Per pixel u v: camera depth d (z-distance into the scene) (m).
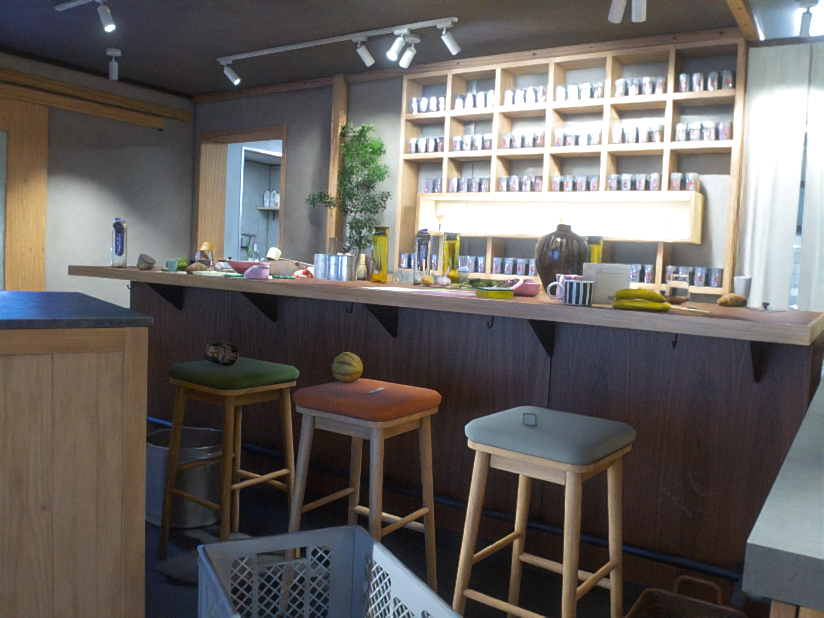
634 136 3.927
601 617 2.120
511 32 3.914
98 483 1.604
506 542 1.884
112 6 3.750
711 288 3.706
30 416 1.508
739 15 3.269
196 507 2.641
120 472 1.632
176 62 4.876
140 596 1.670
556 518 2.335
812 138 3.529
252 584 1.617
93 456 1.593
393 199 4.874
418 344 2.621
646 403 2.161
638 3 3.044
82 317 1.546
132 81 5.439
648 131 3.882
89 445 1.586
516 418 1.760
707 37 3.668
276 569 2.347
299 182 5.351
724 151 3.793
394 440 2.694
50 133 4.948
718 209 3.867
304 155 5.316
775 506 0.625
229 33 4.168
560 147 4.152
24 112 4.736
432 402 2.038
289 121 5.392
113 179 5.400
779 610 0.527
